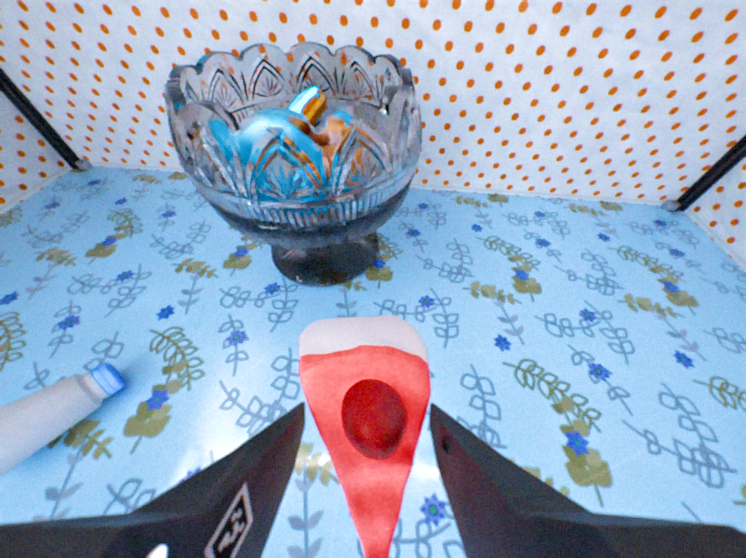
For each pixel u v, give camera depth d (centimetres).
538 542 5.1
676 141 50.8
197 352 37.0
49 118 58.0
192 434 30.8
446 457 9.2
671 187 57.7
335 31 42.9
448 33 41.9
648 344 39.3
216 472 6.8
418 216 56.8
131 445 30.0
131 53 47.5
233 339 38.3
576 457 30.2
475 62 44.3
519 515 5.7
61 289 43.0
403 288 44.7
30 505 26.7
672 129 49.3
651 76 43.7
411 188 63.4
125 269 45.9
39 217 53.9
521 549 5.6
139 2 42.2
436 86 47.4
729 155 51.2
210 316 40.6
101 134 59.8
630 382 35.7
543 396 34.3
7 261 46.5
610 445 31.1
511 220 56.7
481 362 37.0
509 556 6.0
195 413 32.2
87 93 53.4
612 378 36.0
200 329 39.2
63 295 42.3
